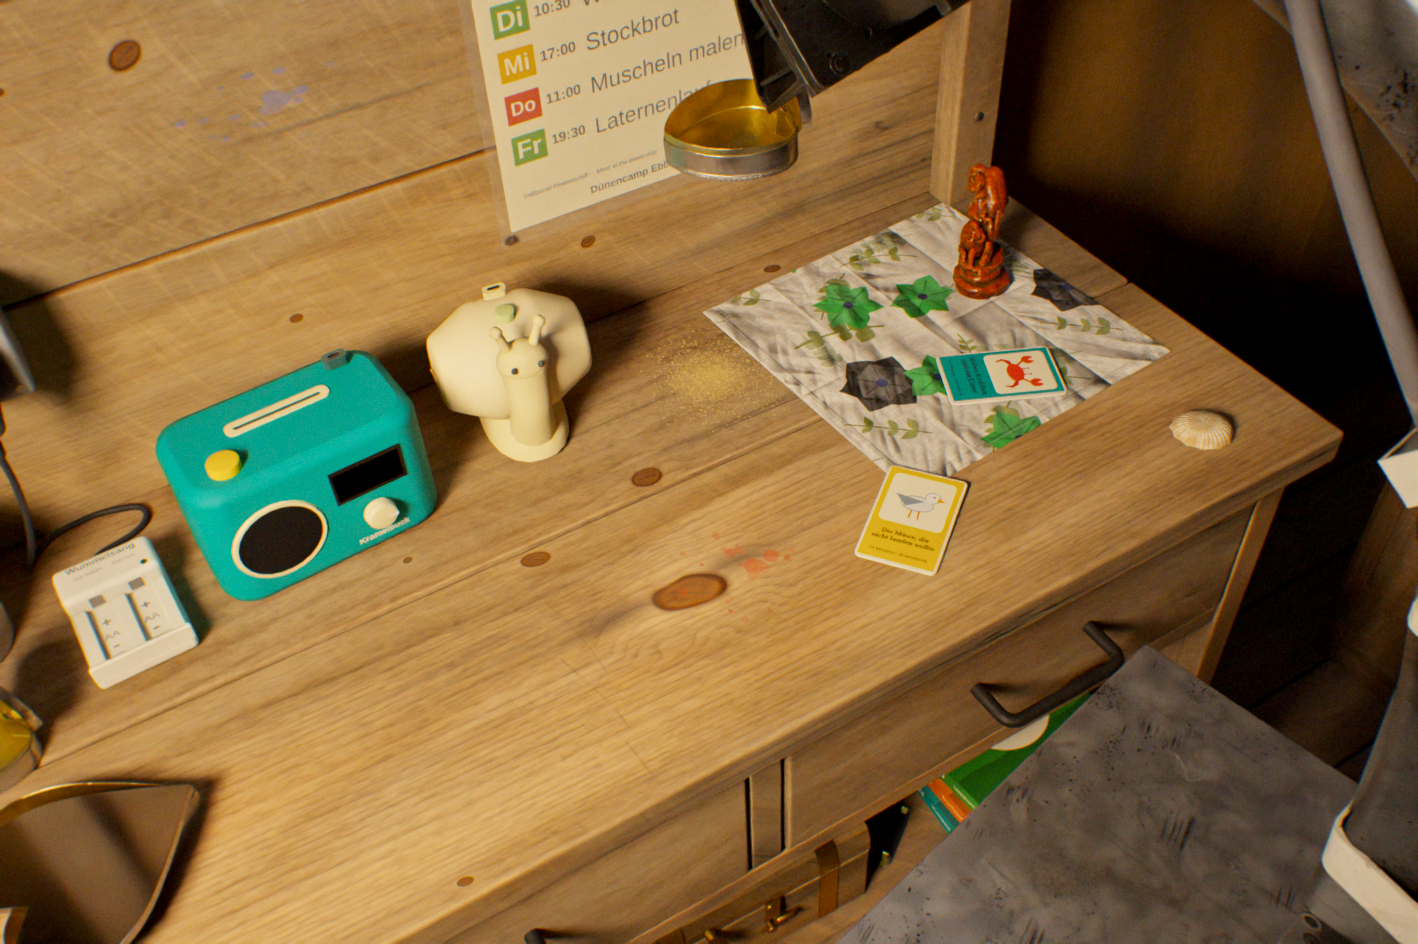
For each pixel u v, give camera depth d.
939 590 0.829
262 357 0.901
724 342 1.013
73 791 0.736
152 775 0.756
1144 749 0.760
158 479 0.917
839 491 0.894
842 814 0.913
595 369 0.997
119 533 0.894
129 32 0.731
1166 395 0.949
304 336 0.908
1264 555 1.772
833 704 0.771
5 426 0.758
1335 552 1.771
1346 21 0.342
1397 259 1.861
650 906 0.847
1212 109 1.427
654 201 0.996
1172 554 0.937
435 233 0.913
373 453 0.823
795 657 0.796
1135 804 0.735
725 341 1.014
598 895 0.802
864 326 1.018
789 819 0.876
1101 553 0.845
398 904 0.693
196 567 0.869
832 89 1.021
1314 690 1.615
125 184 0.781
